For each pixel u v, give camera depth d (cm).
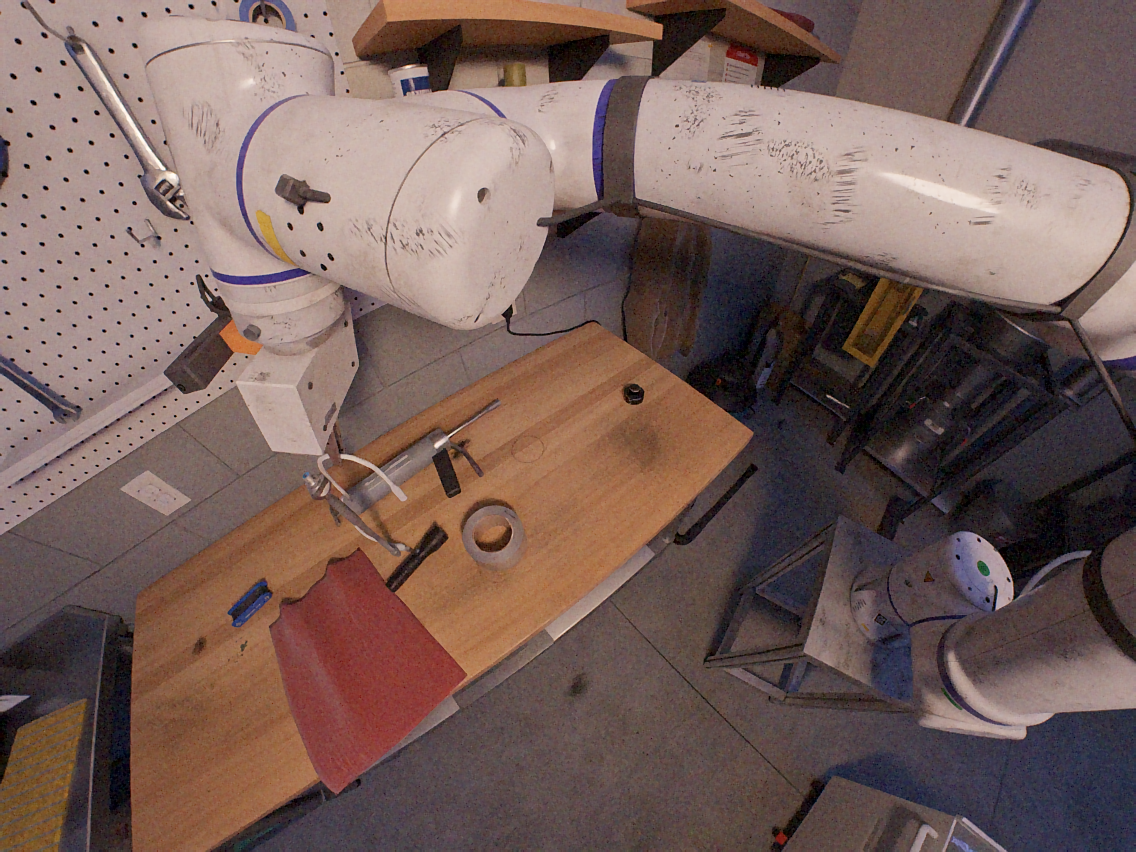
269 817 50.7
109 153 21.1
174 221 29.6
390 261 11.4
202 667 42.7
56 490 31.2
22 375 23.6
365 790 84.0
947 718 30.5
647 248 91.6
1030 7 47.7
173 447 45.3
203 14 19.6
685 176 17.2
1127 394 73.2
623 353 97.4
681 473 71.9
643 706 107.3
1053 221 9.6
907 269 16.0
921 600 44.2
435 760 93.7
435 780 89.0
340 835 73.0
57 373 26.6
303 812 60.1
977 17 61.3
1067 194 8.9
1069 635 15.7
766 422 194.4
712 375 159.1
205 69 8.6
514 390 89.0
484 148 9.8
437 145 9.6
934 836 38.6
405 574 56.6
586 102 16.6
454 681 46.7
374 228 10.7
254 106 10.4
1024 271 11.6
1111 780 54.6
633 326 111.9
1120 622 11.9
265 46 9.4
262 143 10.3
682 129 15.5
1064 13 45.2
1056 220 9.5
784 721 97.5
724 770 89.2
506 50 44.3
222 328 21.8
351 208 10.5
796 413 198.3
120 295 28.9
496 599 56.2
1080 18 43.1
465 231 10.8
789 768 86.3
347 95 34.7
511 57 45.6
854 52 96.6
